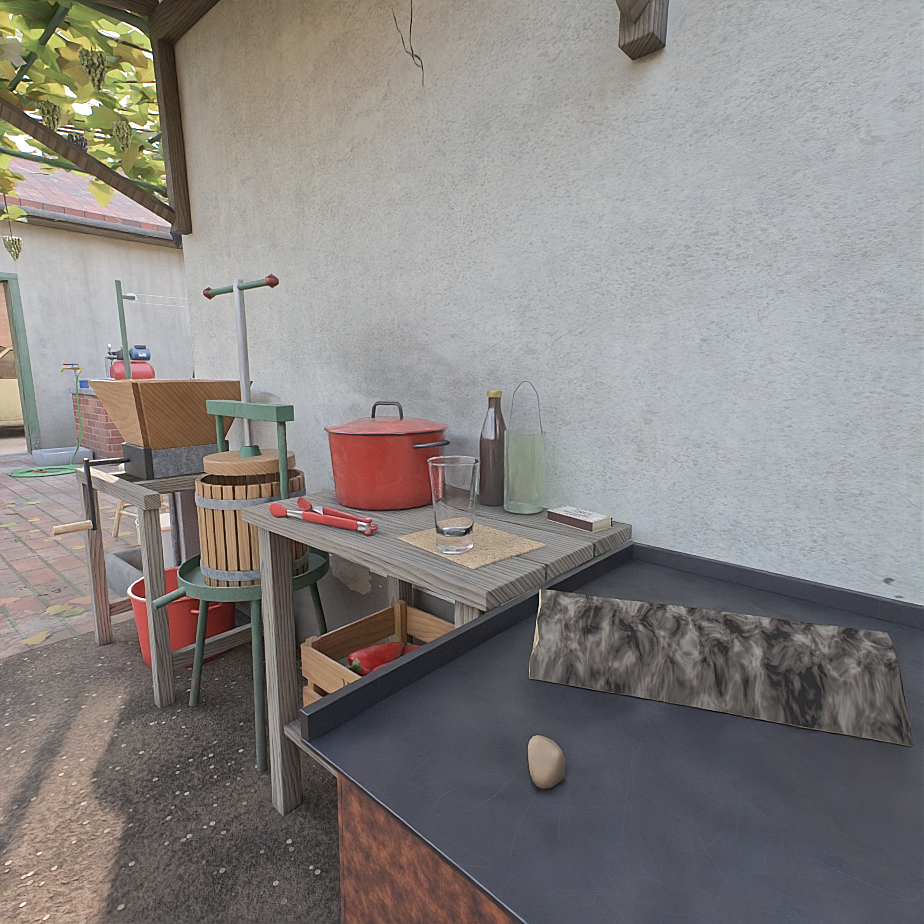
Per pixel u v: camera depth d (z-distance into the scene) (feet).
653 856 1.145
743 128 2.934
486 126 4.007
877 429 2.707
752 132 2.910
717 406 3.174
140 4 6.701
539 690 1.710
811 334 2.836
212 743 5.058
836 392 2.796
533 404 4.020
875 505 2.749
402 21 4.422
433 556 2.924
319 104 5.236
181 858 3.912
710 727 1.544
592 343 3.647
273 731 4.189
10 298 20.982
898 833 1.217
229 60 6.169
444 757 1.421
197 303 7.483
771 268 2.919
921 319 2.558
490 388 4.272
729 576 2.570
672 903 1.050
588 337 3.661
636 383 3.478
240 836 4.074
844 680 1.548
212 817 4.246
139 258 23.772
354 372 5.392
